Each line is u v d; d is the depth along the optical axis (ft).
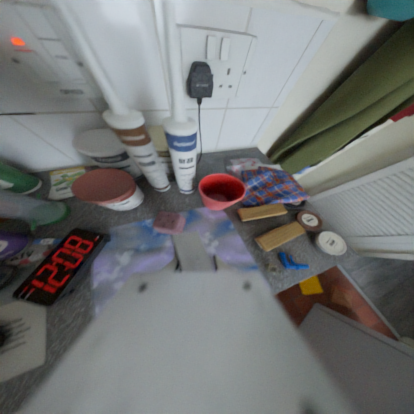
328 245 0.974
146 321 0.208
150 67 0.679
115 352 0.168
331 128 1.199
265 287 0.289
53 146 0.940
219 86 0.802
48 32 0.463
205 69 0.644
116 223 0.944
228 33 0.585
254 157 1.506
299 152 1.509
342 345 2.274
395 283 3.776
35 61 0.505
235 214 1.096
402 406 1.515
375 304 3.434
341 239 1.008
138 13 0.520
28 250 0.797
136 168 1.040
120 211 0.994
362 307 3.364
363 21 0.749
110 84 0.402
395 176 2.153
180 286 0.284
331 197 3.128
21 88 0.627
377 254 2.777
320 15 0.666
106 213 0.974
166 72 0.716
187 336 0.188
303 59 0.840
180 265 0.423
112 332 0.190
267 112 1.169
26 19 0.430
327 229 1.125
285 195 1.074
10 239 0.724
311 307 3.234
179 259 0.432
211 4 0.546
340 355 2.176
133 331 0.193
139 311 0.224
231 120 1.146
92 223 0.925
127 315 0.216
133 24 0.541
